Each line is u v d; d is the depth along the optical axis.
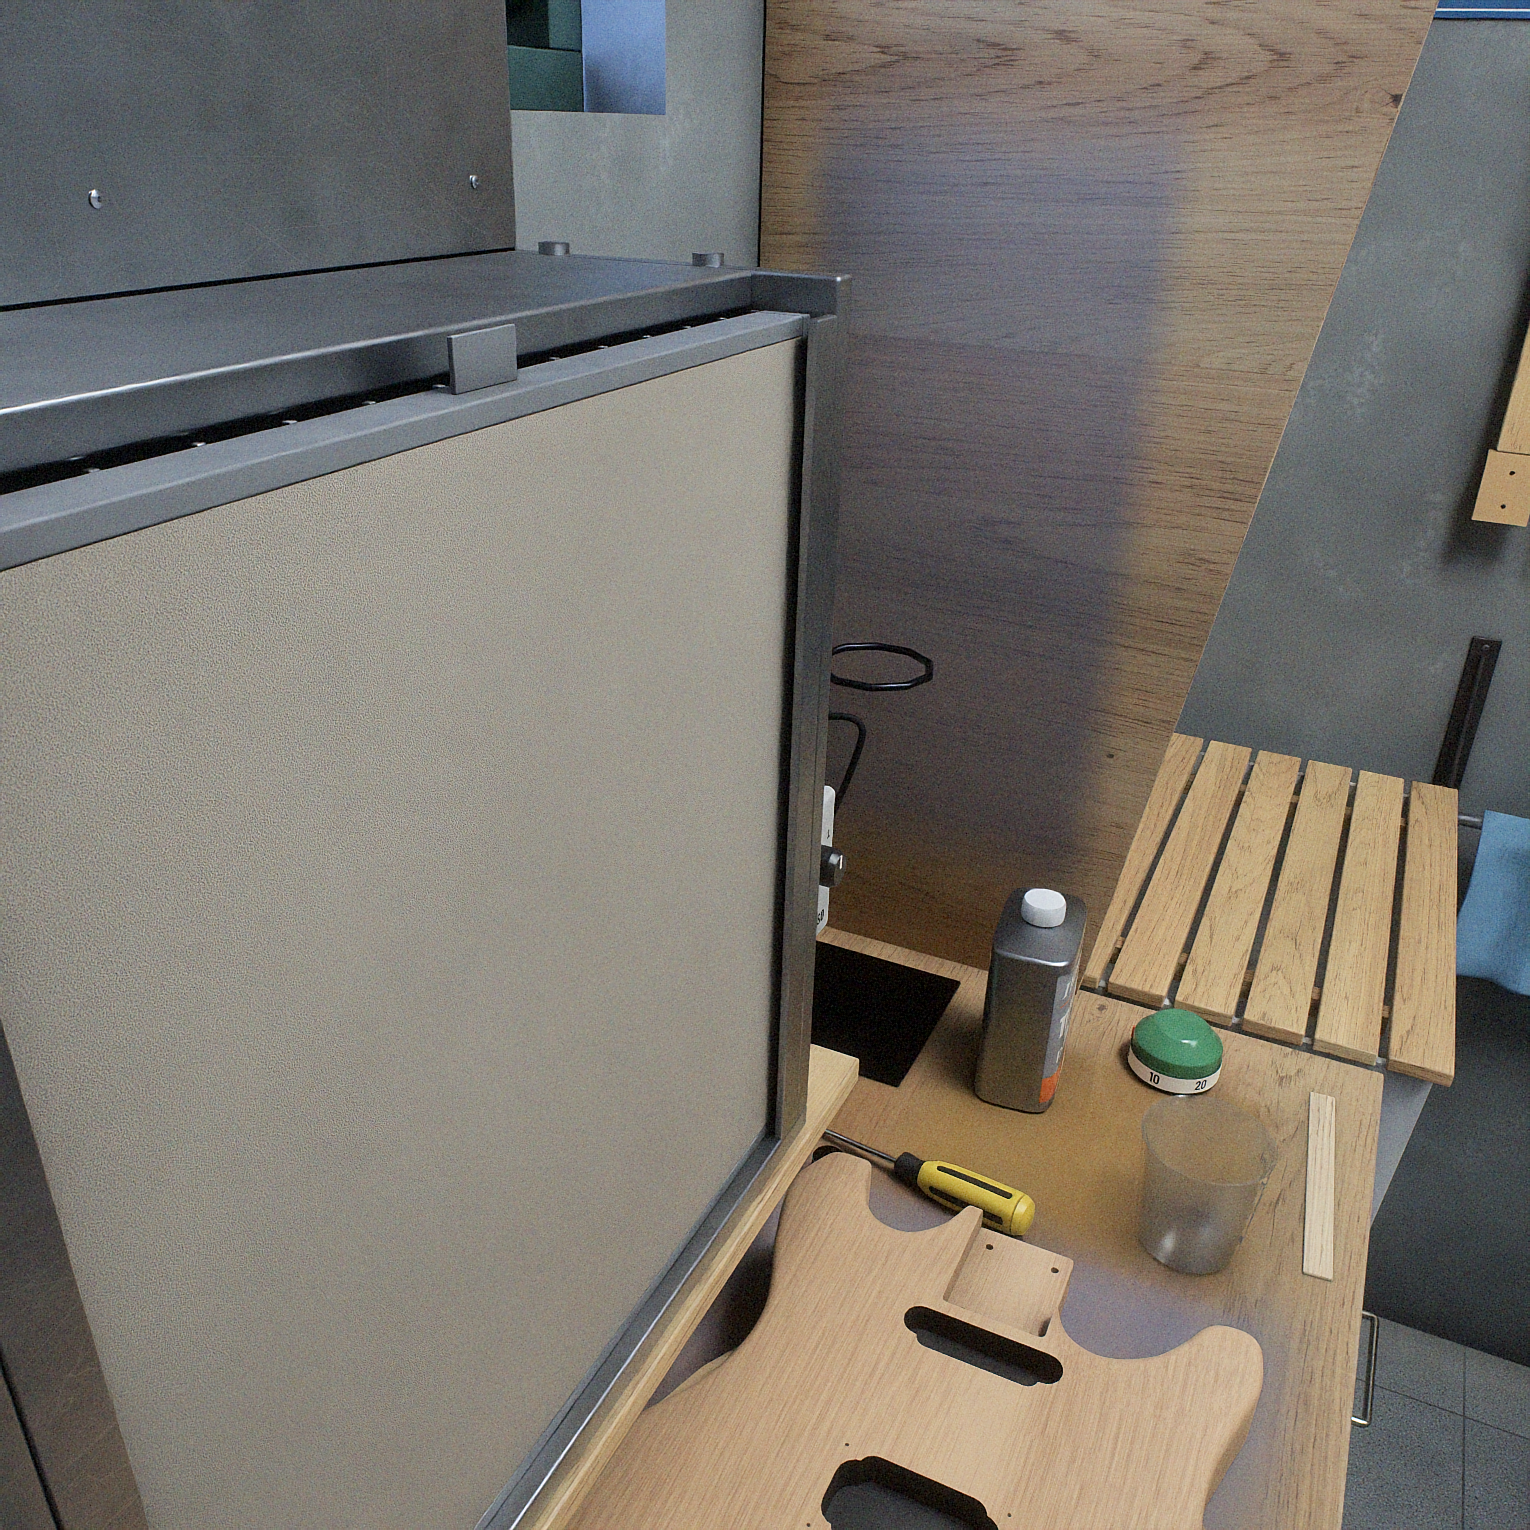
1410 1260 1.863
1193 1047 0.976
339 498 0.324
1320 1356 0.777
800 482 0.576
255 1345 0.365
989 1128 0.950
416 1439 0.456
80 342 0.347
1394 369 1.440
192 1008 0.316
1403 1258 1.867
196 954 0.313
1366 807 1.479
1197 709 1.688
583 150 0.750
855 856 1.141
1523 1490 1.675
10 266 0.399
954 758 1.061
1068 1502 0.594
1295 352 0.838
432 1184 0.430
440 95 0.550
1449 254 1.376
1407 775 1.604
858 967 1.119
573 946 0.482
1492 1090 1.712
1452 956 1.211
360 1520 0.434
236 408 0.326
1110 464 0.916
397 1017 0.393
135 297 0.433
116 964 0.292
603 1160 0.545
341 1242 0.391
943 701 1.046
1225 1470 0.647
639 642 0.477
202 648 0.295
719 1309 0.798
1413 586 1.518
